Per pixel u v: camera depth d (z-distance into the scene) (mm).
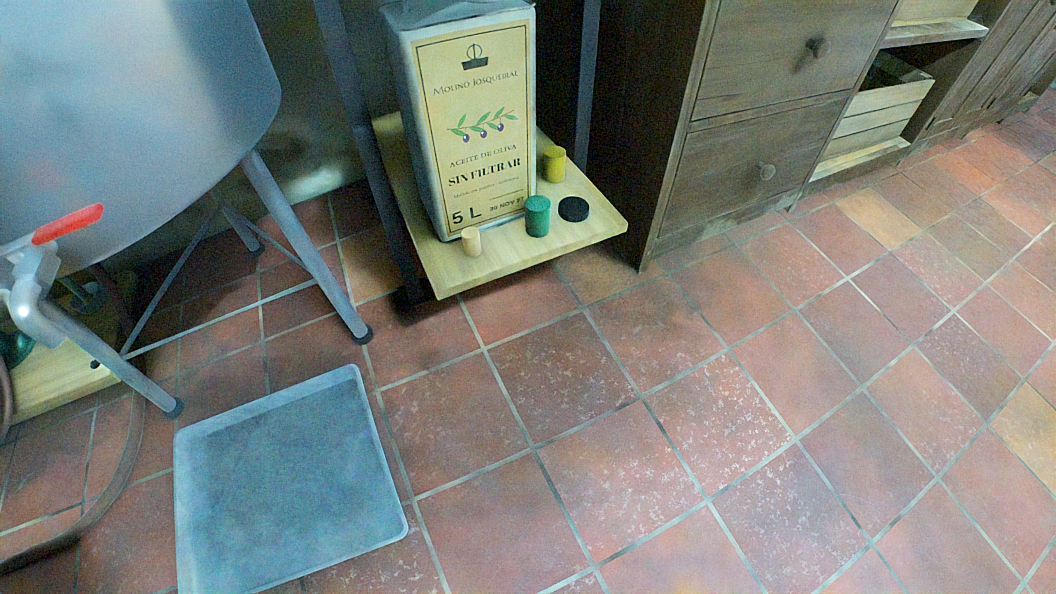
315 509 589
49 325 270
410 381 723
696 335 760
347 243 927
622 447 644
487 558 552
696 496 590
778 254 875
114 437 652
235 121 394
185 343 777
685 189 698
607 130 746
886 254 871
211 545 549
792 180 845
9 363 697
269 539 559
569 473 623
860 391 670
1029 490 533
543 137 766
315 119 888
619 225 623
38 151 252
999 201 1001
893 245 889
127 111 289
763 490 585
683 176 668
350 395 706
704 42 473
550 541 564
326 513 586
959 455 582
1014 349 698
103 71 261
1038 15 780
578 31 548
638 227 779
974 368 679
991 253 869
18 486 588
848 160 953
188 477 610
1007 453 574
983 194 1020
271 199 498
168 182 346
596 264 867
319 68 806
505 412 687
